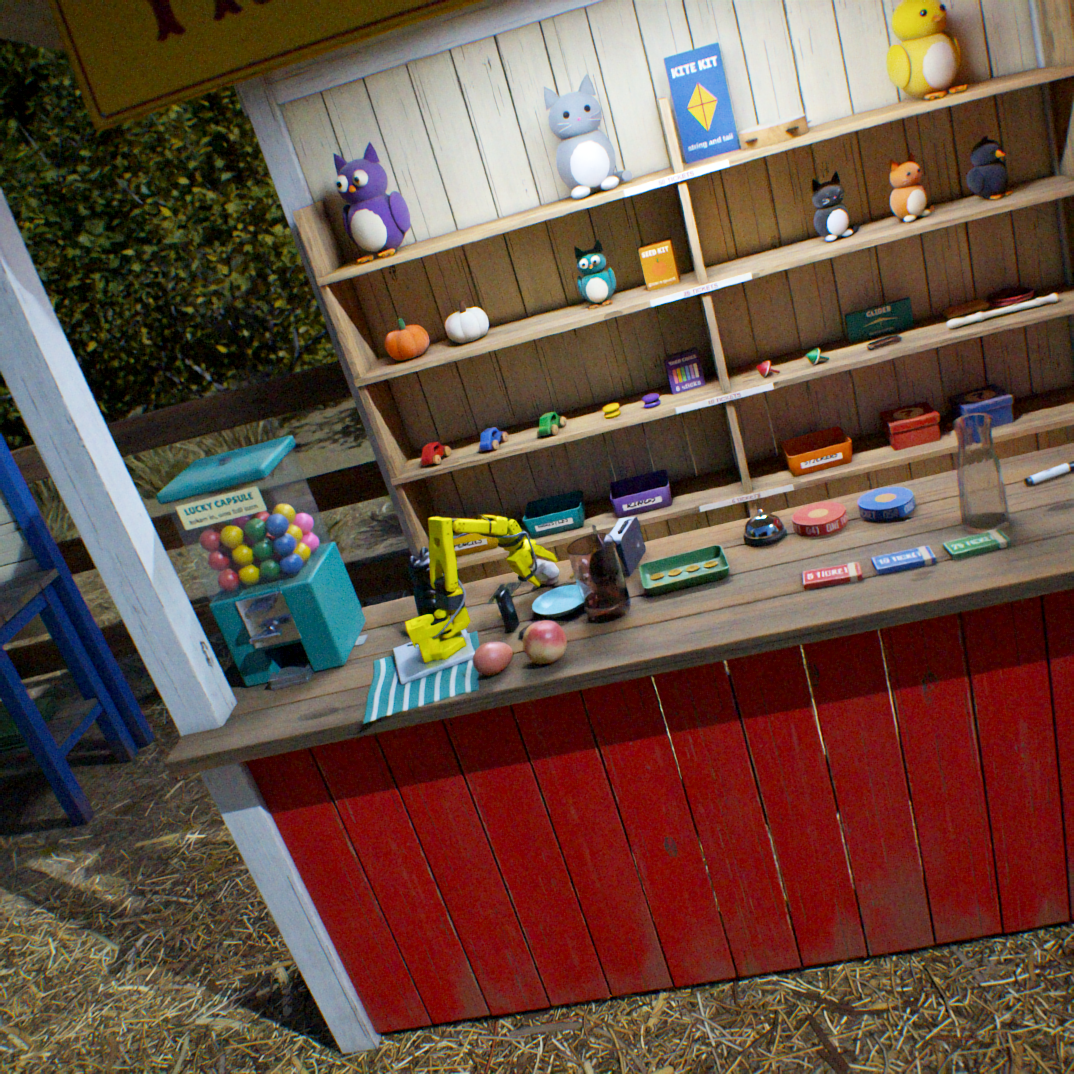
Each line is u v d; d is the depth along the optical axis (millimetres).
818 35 3024
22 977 2983
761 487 3358
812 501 3629
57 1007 2820
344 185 3081
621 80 3112
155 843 3450
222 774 2084
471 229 3198
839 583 1858
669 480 3630
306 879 2211
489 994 2315
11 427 8526
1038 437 3482
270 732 1958
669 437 3565
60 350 1793
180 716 2031
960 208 3033
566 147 3015
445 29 3066
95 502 1850
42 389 1767
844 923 2164
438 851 2156
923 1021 2052
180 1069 2491
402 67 3136
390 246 3175
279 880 2190
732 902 2161
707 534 2208
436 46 3087
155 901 3153
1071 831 2032
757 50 3053
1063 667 1883
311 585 2053
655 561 2103
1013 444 3498
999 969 2105
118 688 4006
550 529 3488
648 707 1977
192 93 1516
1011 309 3113
